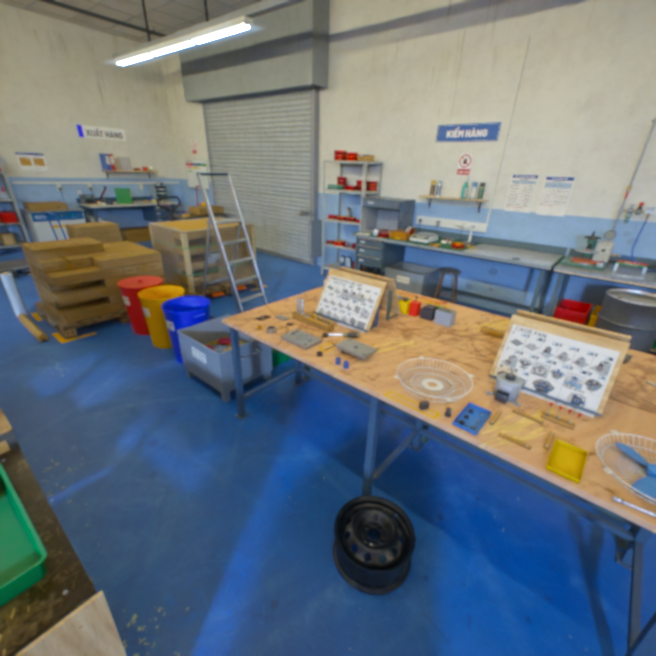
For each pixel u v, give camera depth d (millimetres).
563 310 3908
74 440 2409
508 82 4040
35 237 6858
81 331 3899
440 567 1720
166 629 1467
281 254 7255
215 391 2961
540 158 4061
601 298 4098
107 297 4001
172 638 1440
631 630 1377
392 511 1836
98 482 2106
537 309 4508
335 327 2276
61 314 3760
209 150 7697
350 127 5468
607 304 3313
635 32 3337
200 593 1587
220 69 6376
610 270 3588
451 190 4789
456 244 4324
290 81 5493
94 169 7612
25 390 2902
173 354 3502
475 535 1875
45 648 758
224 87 6451
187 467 2222
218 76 6463
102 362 3326
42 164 6971
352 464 2284
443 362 1907
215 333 3259
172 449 2356
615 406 1600
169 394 2904
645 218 3662
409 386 1687
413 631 1484
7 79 6325
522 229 4391
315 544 1800
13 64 6328
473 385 1713
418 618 1526
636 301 3183
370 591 1601
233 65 6148
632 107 3486
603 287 4055
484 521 1950
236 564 1701
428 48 4454
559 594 1636
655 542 1887
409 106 4809
